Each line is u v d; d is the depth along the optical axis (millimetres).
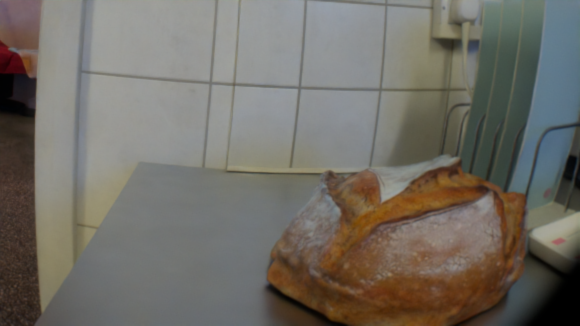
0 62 4394
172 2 508
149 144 497
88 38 513
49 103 497
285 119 478
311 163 471
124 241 281
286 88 481
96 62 510
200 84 498
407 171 235
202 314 192
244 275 238
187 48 502
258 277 235
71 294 200
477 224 163
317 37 482
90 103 507
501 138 289
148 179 431
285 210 355
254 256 266
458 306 139
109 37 511
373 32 477
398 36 473
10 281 1375
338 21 481
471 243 156
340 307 171
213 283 228
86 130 504
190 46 502
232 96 493
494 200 168
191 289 219
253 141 479
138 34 508
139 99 502
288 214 345
